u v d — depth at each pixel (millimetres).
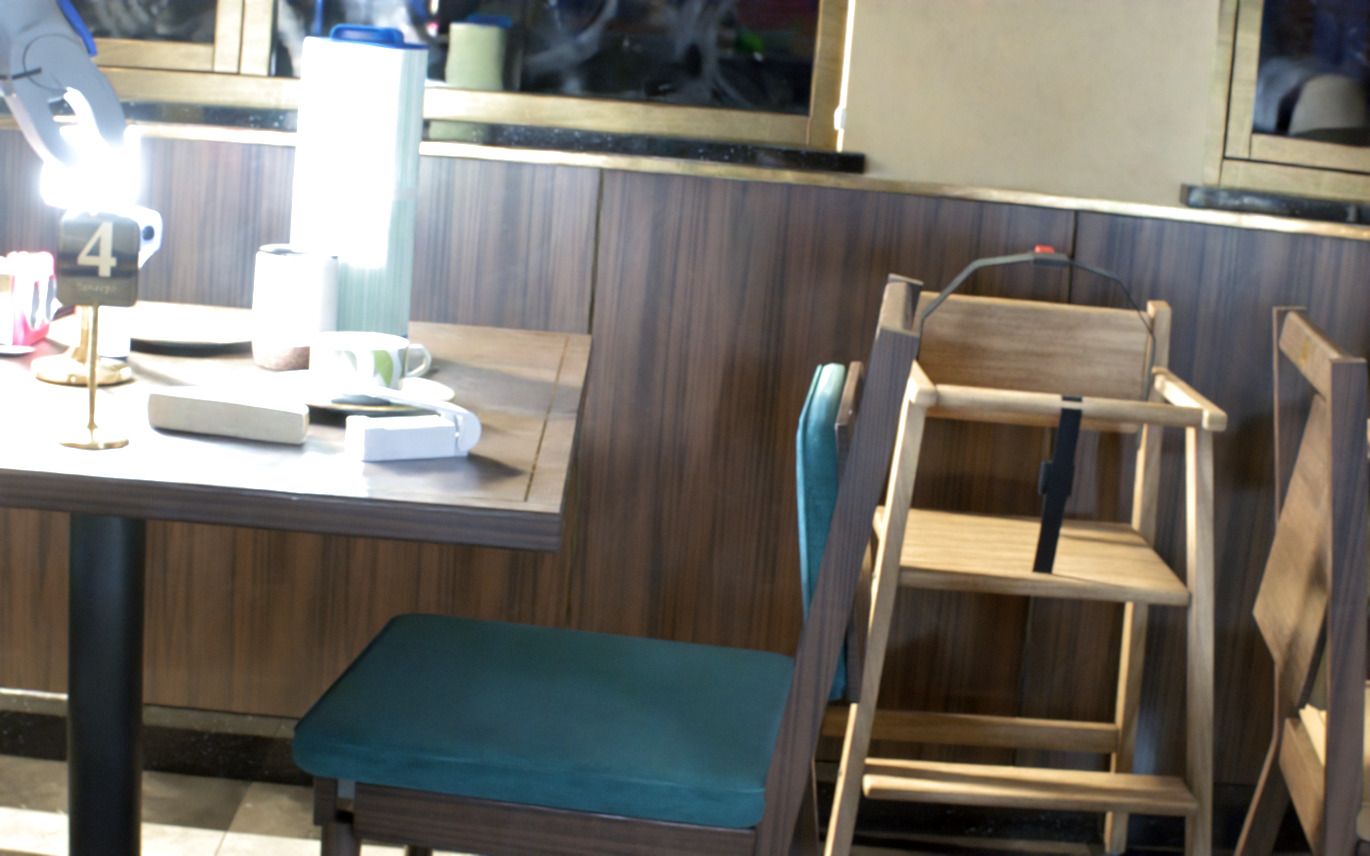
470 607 3132
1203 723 2648
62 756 3166
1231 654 3164
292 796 3136
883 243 3042
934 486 3109
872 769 2651
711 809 1959
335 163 2220
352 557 3116
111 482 1678
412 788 1993
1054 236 3044
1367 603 2030
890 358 1886
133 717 2164
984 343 2908
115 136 1766
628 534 3115
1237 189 3023
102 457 1738
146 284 3037
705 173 3017
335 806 2021
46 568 3113
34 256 2214
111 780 2159
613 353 3066
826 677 1943
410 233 2278
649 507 3108
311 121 2228
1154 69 3014
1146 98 3022
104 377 2031
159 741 3163
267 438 1850
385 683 2134
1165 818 3209
